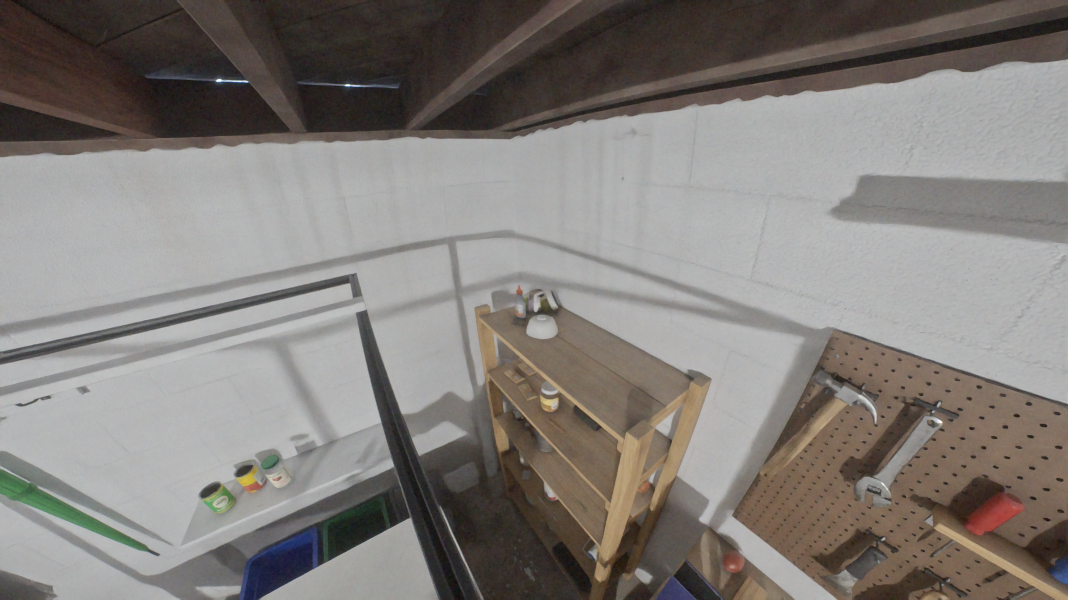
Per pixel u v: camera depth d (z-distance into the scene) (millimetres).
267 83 442
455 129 1249
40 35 385
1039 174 280
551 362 959
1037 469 318
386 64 827
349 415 1293
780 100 491
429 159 1135
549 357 985
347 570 883
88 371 286
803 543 637
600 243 1044
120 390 763
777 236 572
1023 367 325
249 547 1176
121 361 307
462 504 1860
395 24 606
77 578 813
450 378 1576
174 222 732
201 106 744
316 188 936
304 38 610
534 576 1457
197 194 744
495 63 476
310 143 877
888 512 478
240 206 820
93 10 404
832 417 507
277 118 870
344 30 602
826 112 441
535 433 1434
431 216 1229
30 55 365
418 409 1517
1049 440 305
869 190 425
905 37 305
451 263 1363
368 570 889
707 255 726
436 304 1388
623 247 961
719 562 819
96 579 848
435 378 1519
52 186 565
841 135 434
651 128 743
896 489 462
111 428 772
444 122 1210
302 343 1076
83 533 793
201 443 946
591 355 990
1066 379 296
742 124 561
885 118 382
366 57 761
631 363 939
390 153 1041
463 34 525
